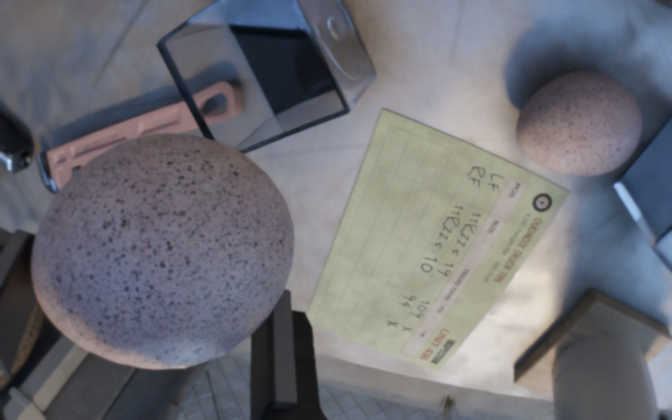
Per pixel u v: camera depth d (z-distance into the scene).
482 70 0.222
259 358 0.103
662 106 0.190
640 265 0.251
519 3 0.193
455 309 0.322
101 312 0.072
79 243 0.071
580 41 0.192
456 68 0.226
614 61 0.190
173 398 1.196
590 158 0.175
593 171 0.183
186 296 0.074
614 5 0.171
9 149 0.333
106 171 0.077
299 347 0.104
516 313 0.309
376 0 0.217
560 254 0.269
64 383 1.193
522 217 0.263
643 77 0.186
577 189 0.241
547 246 0.270
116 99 0.305
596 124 0.165
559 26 0.192
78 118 0.328
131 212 0.071
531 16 0.195
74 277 0.071
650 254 0.244
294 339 0.105
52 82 0.314
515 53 0.210
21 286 0.086
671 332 0.271
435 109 0.244
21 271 0.085
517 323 0.314
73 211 0.074
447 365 0.362
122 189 0.073
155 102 0.296
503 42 0.209
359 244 0.313
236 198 0.081
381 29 0.227
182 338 0.077
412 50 0.228
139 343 0.075
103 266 0.070
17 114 0.351
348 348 0.384
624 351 0.248
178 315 0.074
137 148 0.081
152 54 0.274
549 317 0.301
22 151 0.342
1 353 0.073
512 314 0.310
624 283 0.264
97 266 0.070
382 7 0.219
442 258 0.299
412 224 0.291
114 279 0.070
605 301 0.265
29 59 0.307
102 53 0.284
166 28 0.260
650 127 0.200
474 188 0.263
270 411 0.087
